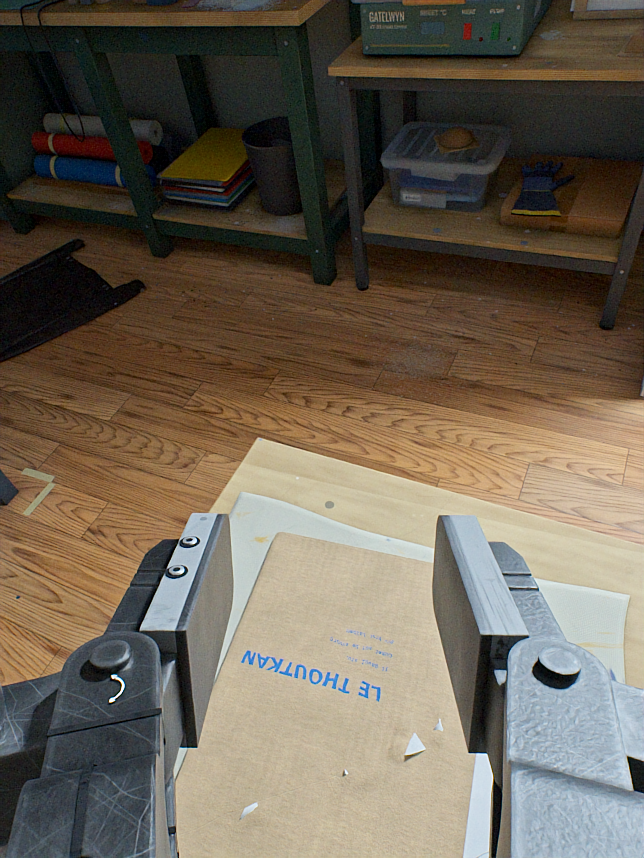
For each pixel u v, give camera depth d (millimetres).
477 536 109
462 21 1568
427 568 564
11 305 2508
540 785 57
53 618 1564
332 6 2222
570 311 2065
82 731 69
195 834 452
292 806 454
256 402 1981
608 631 510
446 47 1625
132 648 81
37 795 56
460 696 98
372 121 2342
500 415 1807
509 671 77
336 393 1959
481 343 2021
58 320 2397
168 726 83
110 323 2377
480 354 1987
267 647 536
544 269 2233
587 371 1875
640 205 1666
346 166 1953
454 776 453
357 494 636
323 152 2653
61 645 1512
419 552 581
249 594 577
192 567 101
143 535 1696
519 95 2170
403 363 2009
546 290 2154
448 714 481
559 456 1682
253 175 2487
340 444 1816
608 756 66
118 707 72
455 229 2019
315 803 453
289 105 1881
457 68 1602
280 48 1768
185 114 2815
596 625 515
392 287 2287
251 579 587
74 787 57
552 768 64
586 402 1795
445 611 111
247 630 549
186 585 96
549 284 2173
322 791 457
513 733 68
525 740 67
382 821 440
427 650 516
